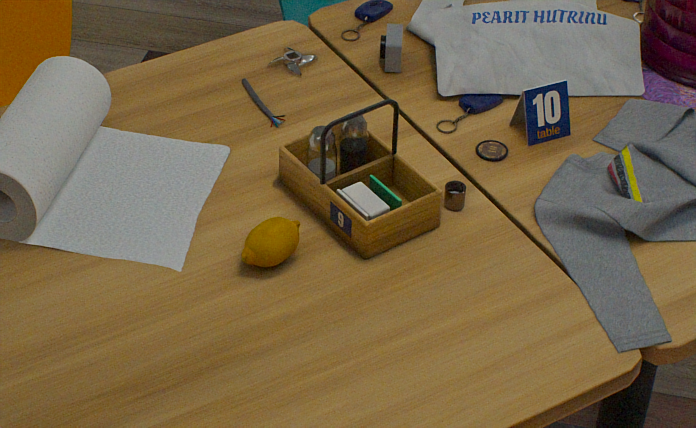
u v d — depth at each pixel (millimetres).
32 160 1562
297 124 1765
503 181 1682
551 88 1722
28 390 1419
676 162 1666
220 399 1414
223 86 1826
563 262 1571
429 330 1491
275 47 1896
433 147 1731
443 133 1753
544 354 1465
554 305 1521
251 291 1535
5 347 1465
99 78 1700
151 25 3330
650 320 1500
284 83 1832
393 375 1442
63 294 1528
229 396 1417
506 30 1812
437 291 1537
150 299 1523
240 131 1753
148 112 1782
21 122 1597
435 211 1600
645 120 1765
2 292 1529
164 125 1761
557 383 1434
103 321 1497
